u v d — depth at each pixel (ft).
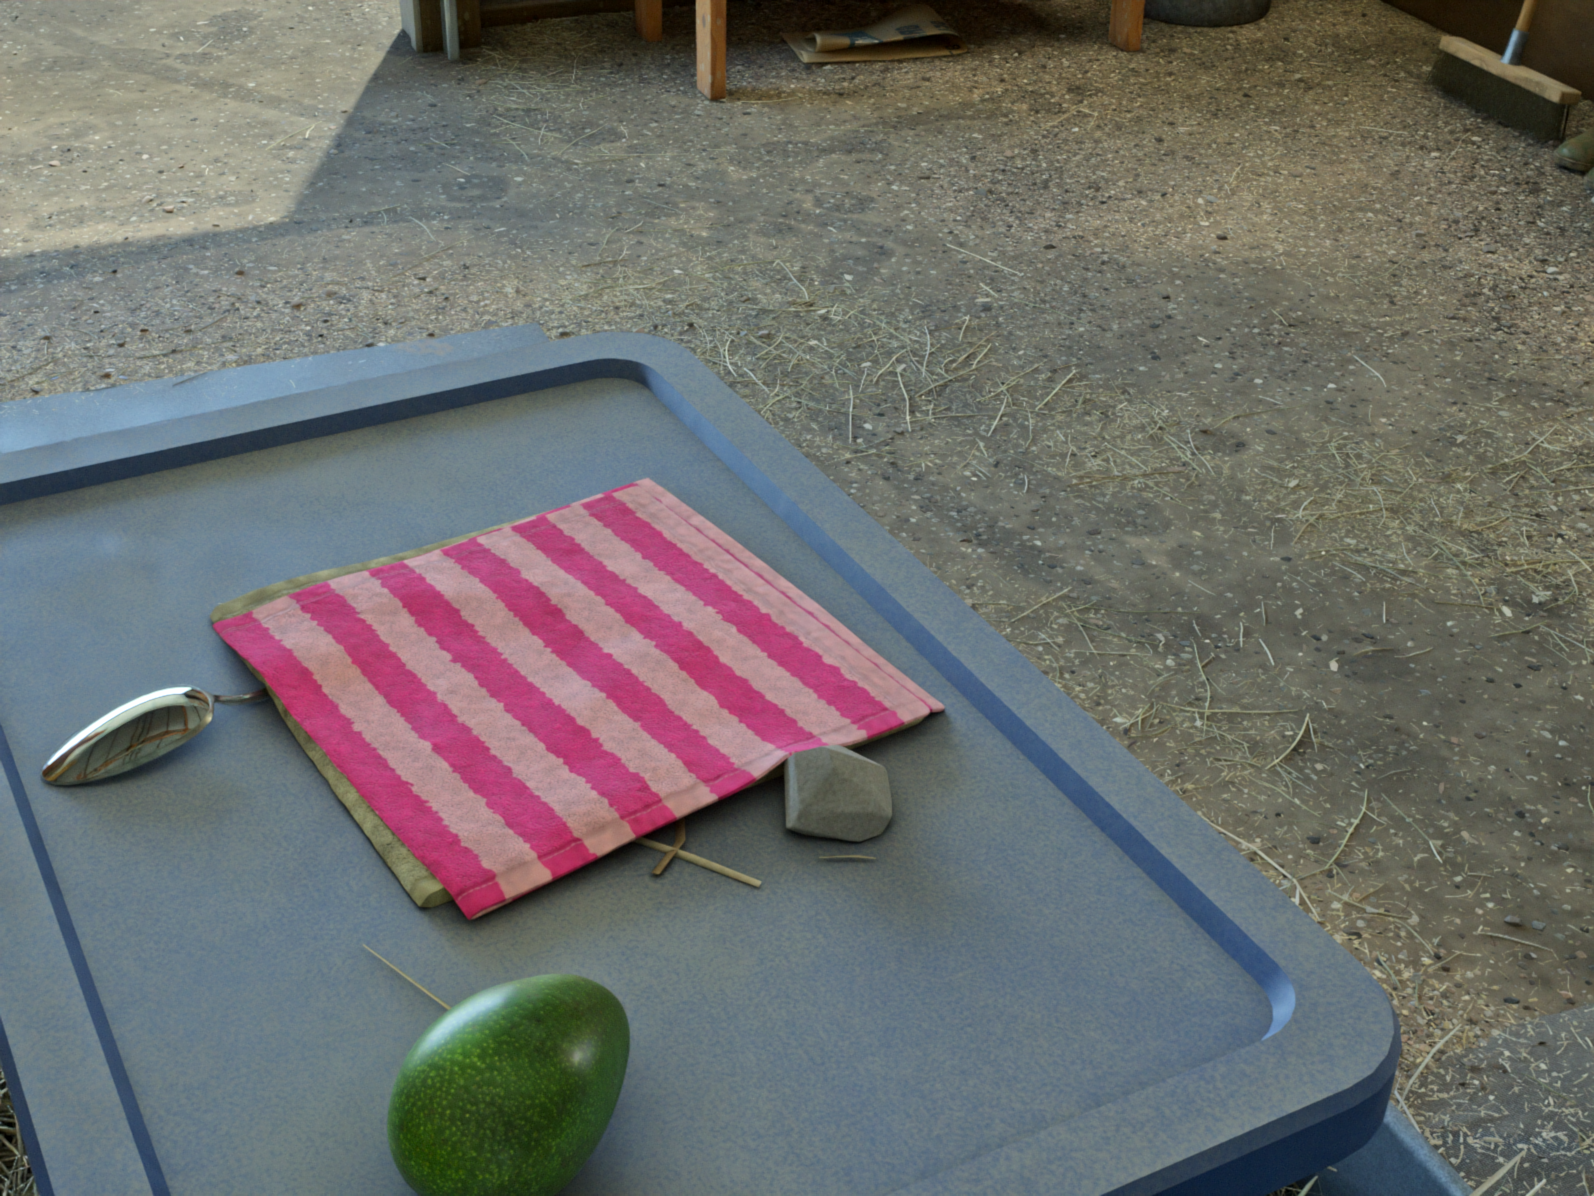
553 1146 2.204
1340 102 15.182
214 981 2.605
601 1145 2.391
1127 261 12.696
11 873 2.721
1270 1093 2.435
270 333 11.618
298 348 11.472
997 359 11.514
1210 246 12.920
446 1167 2.175
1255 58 16.045
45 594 3.347
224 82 15.110
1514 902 7.735
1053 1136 2.372
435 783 2.890
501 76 15.341
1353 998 2.572
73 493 3.617
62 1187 2.282
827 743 2.973
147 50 15.687
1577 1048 7.103
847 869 2.811
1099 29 16.582
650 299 12.099
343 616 3.223
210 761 2.985
